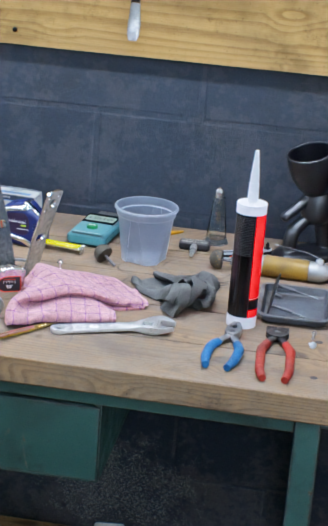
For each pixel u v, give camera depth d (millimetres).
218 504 2966
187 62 2665
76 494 3021
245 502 2953
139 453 2960
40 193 2714
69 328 2203
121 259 2552
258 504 2950
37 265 2354
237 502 2957
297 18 2574
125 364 2103
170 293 2296
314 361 2164
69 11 2646
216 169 2724
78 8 2641
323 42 2580
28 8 2658
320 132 2665
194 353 2161
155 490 2982
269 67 2613
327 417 2043
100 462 2208
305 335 2264
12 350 2124
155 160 2740
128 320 2272
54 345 2153
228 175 2724
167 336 2220
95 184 2780
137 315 2296
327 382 2092
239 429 2900
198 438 2923
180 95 2689
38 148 2775
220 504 2966
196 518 2987
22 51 2715
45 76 2724
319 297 2424
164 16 2617
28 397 2175
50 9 2651
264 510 2953
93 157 2762
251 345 2208
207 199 2748
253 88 2658
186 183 2745
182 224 2774
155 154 2736
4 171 2804
